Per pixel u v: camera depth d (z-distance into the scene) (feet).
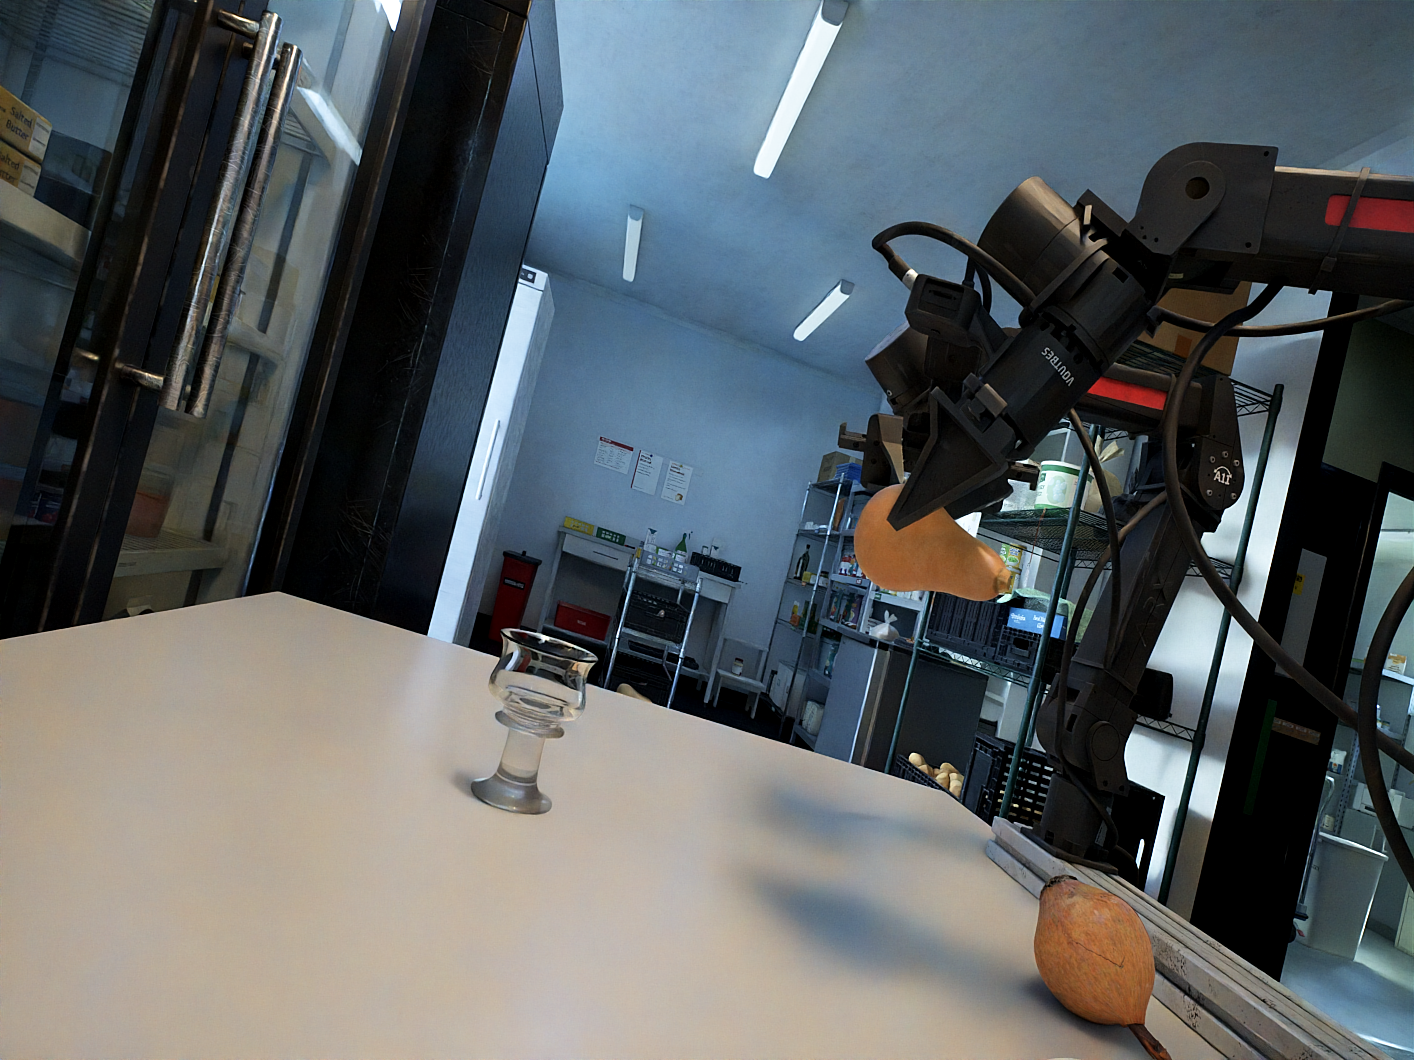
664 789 2.510
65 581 2.870
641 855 1.913
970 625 9.964
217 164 3.144
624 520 22.896
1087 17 8.239
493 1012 1.150
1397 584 23.647
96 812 1.335
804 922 1.832
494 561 22.413
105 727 1.665
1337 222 1.575
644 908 1.638
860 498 23.594
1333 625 11.463
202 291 2.916
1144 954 1.737
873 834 2.788
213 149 3.094
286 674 2.428
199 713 1.903
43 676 1.824
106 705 1.777
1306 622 10.944
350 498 5.611
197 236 3.134
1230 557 9.329
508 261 7.257
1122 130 9.703
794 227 15.095
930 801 3.689
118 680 1.946
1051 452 12.827
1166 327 8.206
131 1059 0.872
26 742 1.495
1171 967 2.057
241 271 3.129
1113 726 2.633
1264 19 7.603
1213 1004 1.939
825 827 2.678
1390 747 1.400
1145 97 9.060
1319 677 11.440
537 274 12.689
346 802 1.679
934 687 11.358
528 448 22.513
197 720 1.857
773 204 14.461
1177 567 2.726
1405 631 23.086
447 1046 1.051
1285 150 9.163
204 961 1.062
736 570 21.745
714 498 23.244
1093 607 11.485
